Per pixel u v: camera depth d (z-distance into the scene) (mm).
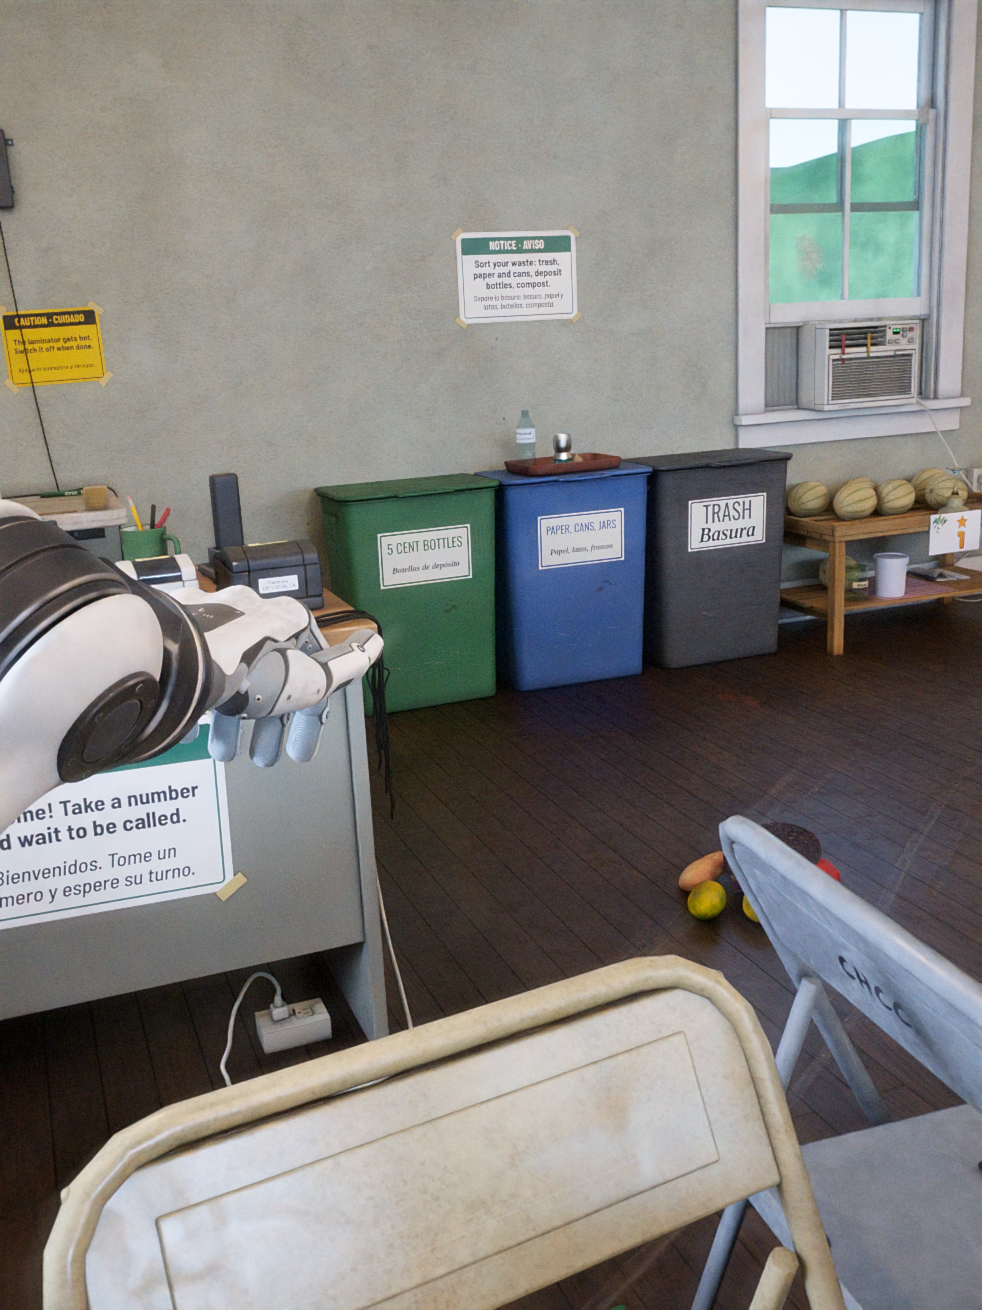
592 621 4188
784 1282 811
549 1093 774
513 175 4168
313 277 4012
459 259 4164
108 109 3699
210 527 4069
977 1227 1052
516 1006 776
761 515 4321
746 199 4463
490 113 4097
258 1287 681
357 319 4090
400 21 3935
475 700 4107
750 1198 1157
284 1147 706
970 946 2385
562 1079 779
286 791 1946
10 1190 1831
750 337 4588
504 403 4330
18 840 1816
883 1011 952
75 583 333
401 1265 713
